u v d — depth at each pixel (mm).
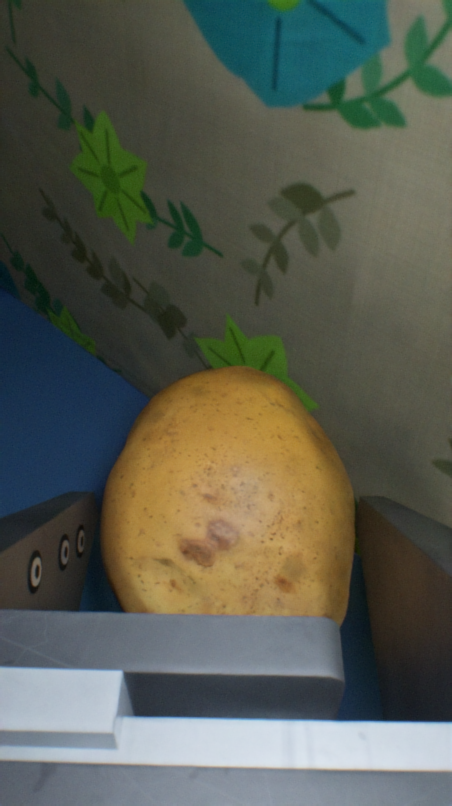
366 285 260
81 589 165
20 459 419
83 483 407
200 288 341
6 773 68
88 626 76
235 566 156
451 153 205
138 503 164
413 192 222
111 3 272
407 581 124
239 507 157
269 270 295
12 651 74
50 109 347
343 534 170
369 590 161
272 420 169
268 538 157
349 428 318
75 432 434
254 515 157
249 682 73
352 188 239
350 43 208
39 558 129
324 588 163
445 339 247
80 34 297
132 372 453
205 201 300
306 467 165
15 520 138
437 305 241
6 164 416
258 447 163
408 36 194
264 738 71
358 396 300
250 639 75
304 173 251
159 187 318
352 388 300
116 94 302
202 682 73
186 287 350
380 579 149
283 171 257
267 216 277
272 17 222
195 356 382
